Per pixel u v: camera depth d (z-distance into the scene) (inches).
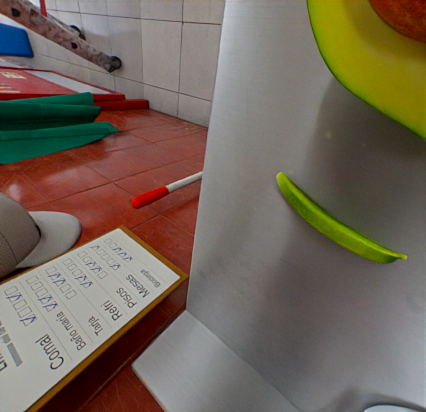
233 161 6.87
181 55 46.57
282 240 6.84
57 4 65.70
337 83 4.60
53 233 15.75
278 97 5.39
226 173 7.21
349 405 7.67
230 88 6.06
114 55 59.02
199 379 9.78
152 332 11.80
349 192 5.21
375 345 6.26
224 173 7.26
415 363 5.79
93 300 10.69
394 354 6.03
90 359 8.76
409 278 5.13
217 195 7.80
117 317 10.17
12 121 28.25
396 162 4.50
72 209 19.38
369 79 3.40
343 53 3.35
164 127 45.08
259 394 9.66
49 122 31.71
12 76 52.40
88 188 22.50
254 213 7.12
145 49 51.87
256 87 5.62
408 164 4.40
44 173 23.79
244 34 5.34
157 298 11.29
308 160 5.51
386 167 4.62
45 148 28.44
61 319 9.79
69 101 32.58
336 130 4.92
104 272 12.08
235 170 6.95
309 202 5.55
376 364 6.47
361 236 5.16
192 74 46.63
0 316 9.62
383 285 5.53
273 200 6.52
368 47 3.20
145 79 55.38
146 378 9.56
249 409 9.21
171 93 51.95
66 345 9.01
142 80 56.14
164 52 48.91
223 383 9.79
